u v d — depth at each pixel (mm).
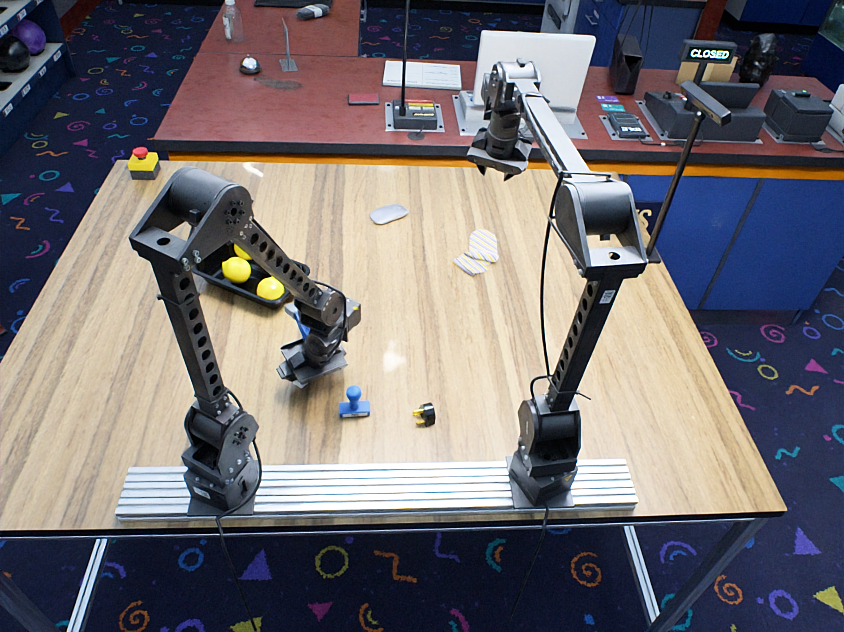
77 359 1339
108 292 1494
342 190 1872
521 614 1894
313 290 1102
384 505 1109
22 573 1876
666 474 1229
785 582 2017
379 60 2566
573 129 2232
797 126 2242
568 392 985
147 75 4377
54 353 1347
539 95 1027
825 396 2615
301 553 1986
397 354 1412
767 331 2882
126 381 1306
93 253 1593
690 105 2165
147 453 1186
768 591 1992
